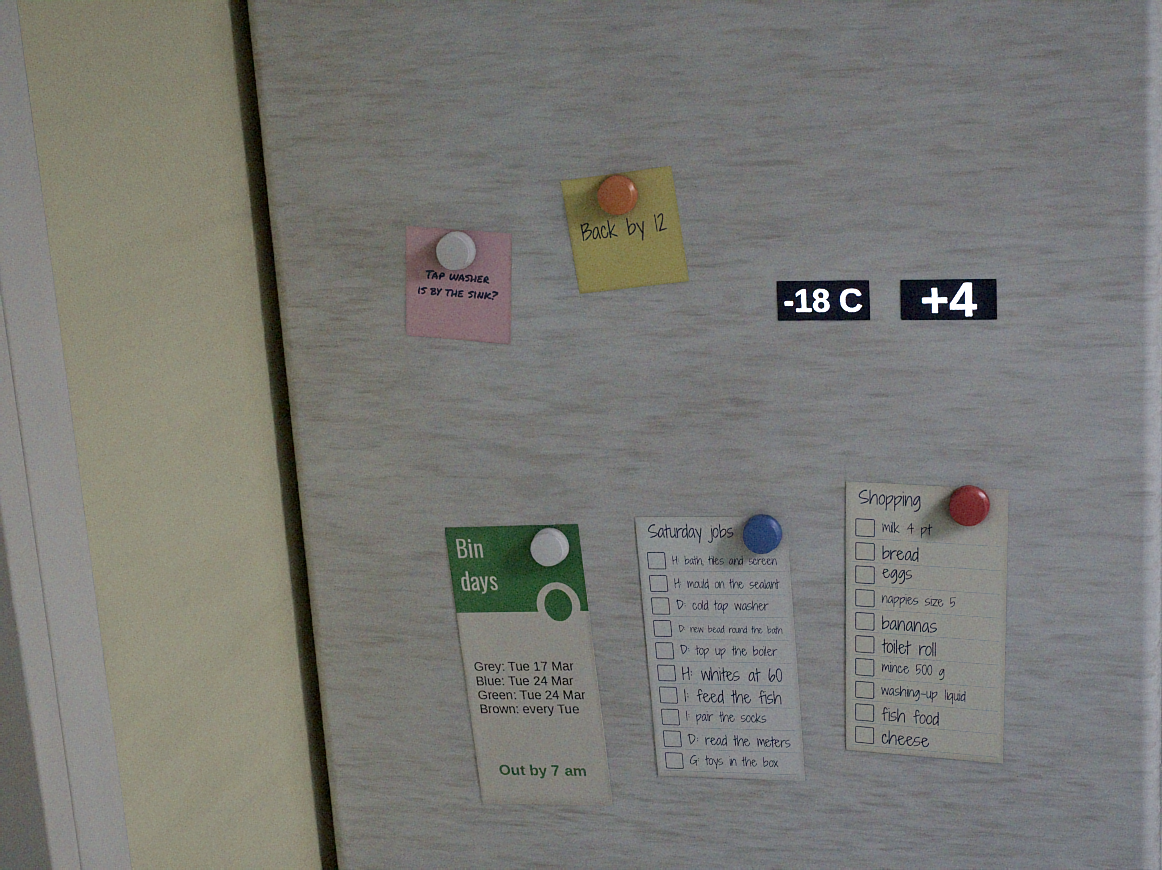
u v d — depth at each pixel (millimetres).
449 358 1395
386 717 1485
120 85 1251
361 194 1383
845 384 1317
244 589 1419
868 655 1360
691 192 1314
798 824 1409
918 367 1300
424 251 1380
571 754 1446
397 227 1382
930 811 1377
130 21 1262
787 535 1356
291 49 1371
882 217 1282
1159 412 1269
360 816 1513
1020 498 1303
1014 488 1302
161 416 1305
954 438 1305
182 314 1329
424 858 1506
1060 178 1243
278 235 1411
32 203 1133
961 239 1271
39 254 1141
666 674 1408
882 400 1313
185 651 1339
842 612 1359
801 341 1319
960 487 1310
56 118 1184
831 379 1319
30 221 1132
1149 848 1340
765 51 1277
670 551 1383
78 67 1205
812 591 1361
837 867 1408
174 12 1314
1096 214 1243
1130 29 1209
